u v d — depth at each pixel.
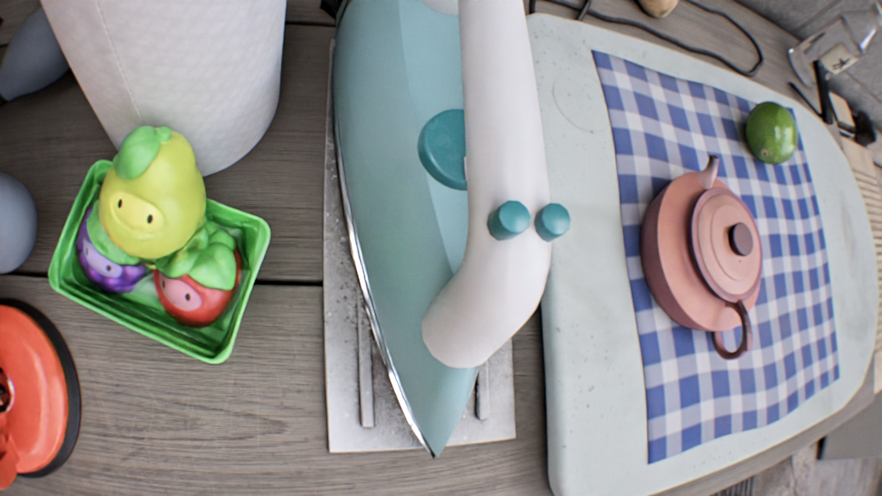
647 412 0.306
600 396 0.300
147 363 0.265
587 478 0.286
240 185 0.305
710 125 0.388
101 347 0.259
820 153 0.451
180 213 0.204
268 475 0.269
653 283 0.318
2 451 0.180
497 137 0.186
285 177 0.314
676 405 0.313
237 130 0.272
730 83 0.416
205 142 0.260
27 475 0.215
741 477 0.355
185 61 0.184
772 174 0.403
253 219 0.253
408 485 0.289
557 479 0.285
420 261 0.243
